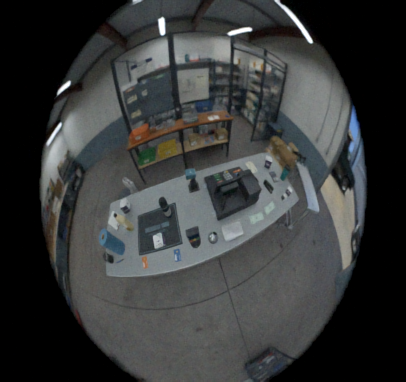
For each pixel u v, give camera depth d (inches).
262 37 56.05
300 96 58.94
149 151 86.21
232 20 50.19
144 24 32.62
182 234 33.39
